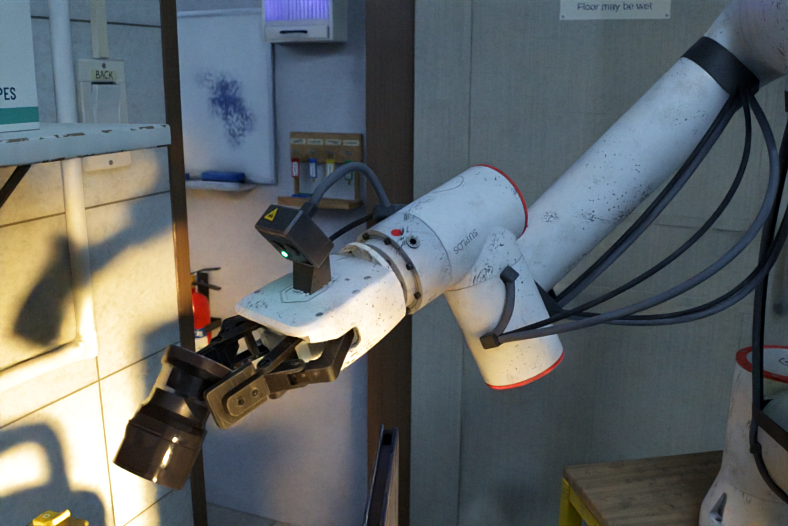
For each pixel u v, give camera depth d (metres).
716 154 1.439
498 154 1.623
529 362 0.676
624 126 0.744
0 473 0.763
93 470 0.888
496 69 1.584
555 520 1.757
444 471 1.856
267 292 0.600
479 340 0.682
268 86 2.044
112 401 0.907
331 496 2.291
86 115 0.813
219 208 2.215
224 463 2.430
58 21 0.754
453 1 1.590
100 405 0.889
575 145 1.550
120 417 0.923
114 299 0.894
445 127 1.660
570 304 1.629
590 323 0.607
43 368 0.780
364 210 2.033
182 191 0.985
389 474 0.554
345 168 0.605
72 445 0.853
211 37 2.083
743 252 1.457
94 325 0.842
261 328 0.592
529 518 1.785
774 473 0.745
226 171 2.162
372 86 1.753
